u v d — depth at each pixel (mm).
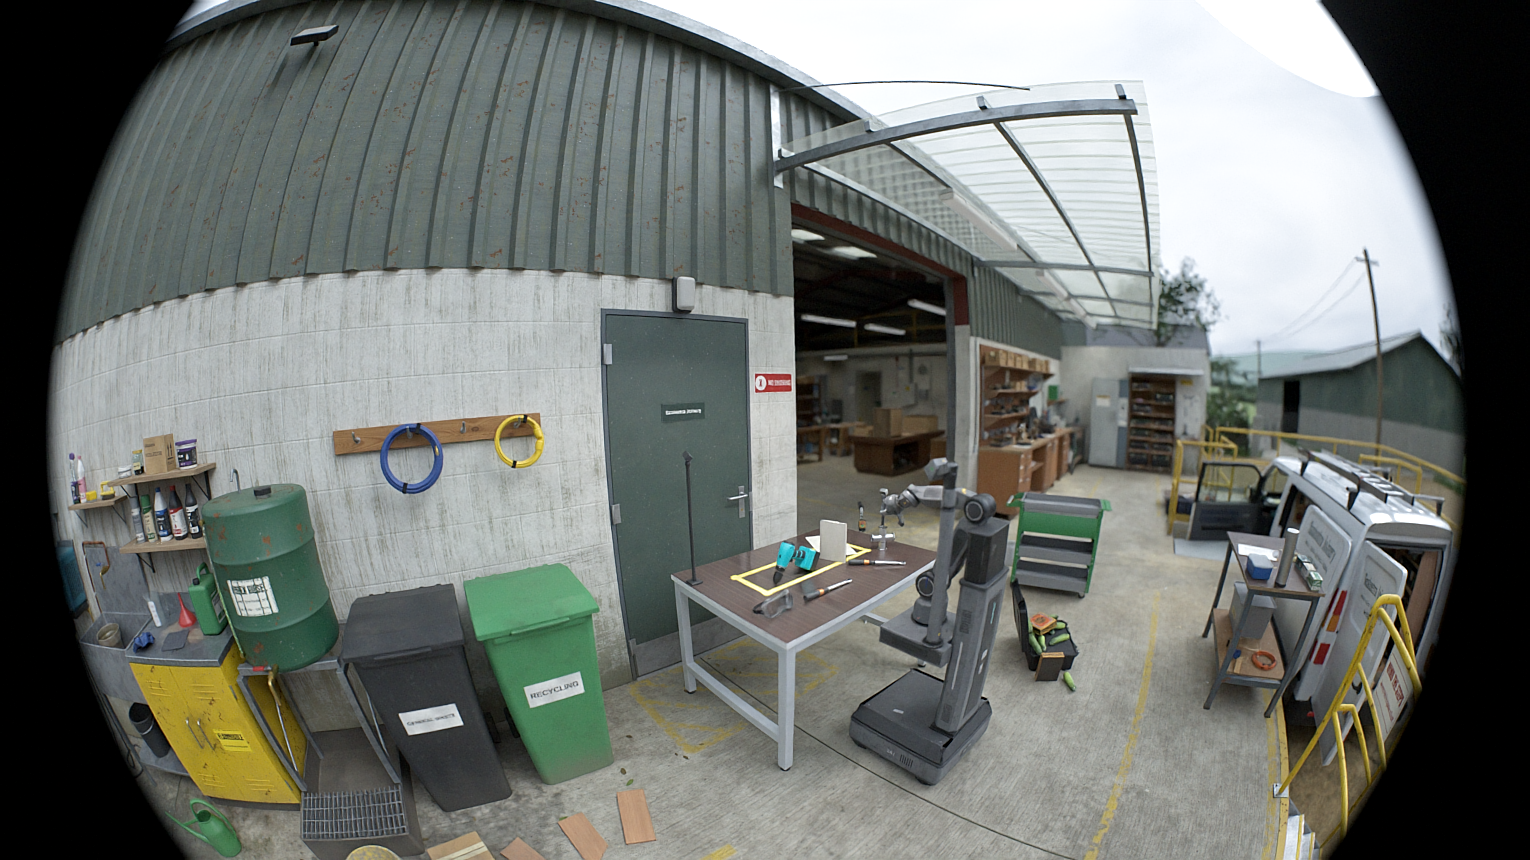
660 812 1367
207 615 621
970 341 4879
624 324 2183
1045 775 1305
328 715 1142
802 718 2013
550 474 1991
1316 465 1776
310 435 1215
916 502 1723
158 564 506
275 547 835
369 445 1397
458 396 1677
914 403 11282
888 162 3631
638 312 2223
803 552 2148
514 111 1611
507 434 1821
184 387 690
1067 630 2260
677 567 2497
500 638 1284
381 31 949
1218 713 1115
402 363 1490
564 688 1466
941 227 4330
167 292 518
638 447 2293
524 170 1694
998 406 5150
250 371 974
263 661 702
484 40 1358
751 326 2721
